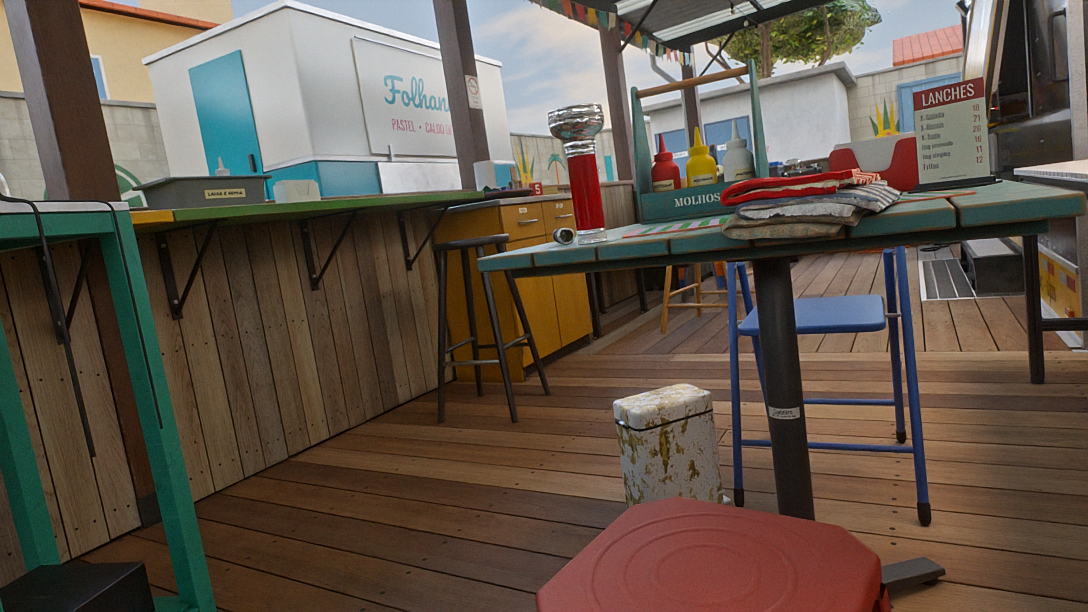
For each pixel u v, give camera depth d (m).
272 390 2.347
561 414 2.462
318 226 2.575
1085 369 2.145
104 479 1.853
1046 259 2.919
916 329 2.975
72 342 1.805
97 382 1.853
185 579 1.184
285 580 1.507
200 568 1.201
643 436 1.435
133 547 1.809
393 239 2.940
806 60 16.005
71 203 1.030
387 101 5.733
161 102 5.696
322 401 2.536
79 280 1.666
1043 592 1.102
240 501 2.040
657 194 1.303
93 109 1.881
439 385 2.557
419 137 6.107
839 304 1.548
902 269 1.466
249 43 5.068
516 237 3.025
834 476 1.636
